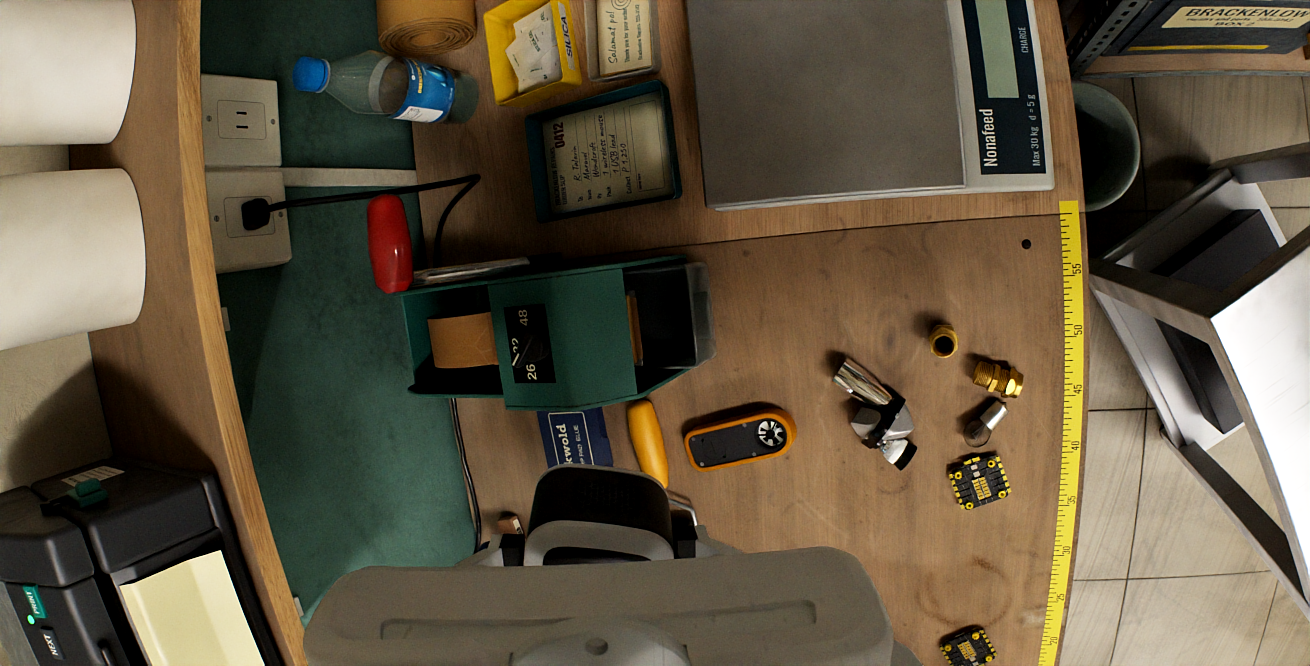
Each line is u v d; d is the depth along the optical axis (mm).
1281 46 696
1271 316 421
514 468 723
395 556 664
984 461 495
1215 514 1032
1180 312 531
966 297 485
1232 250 766
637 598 204
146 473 296
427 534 713
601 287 463
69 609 200
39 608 198
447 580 212
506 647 175
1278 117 842
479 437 737
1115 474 1123
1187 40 744
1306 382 412
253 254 478
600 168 597
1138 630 1139
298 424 562
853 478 556
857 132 448
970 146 426
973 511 514
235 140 455
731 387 589
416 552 694
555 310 456
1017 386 460
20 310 225
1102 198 851
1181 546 1075
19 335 234
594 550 247
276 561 300
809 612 196
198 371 278
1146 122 975
